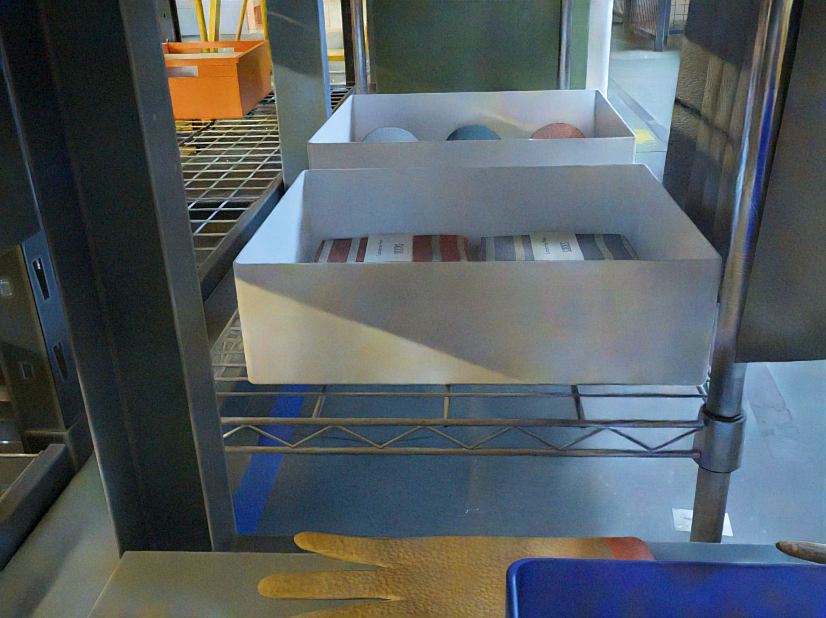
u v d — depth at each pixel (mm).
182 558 501
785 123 505
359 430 1069
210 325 985
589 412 1091
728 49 665
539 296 628
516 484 950
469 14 1705
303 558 497
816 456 983
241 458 1019
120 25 425
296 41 1378
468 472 975
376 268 627
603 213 903
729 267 562
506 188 898
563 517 893
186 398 516
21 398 686
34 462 684
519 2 1689
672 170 809
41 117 425
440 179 899
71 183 456
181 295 453
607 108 1112
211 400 504
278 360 666
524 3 1689
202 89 2053
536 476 963
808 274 547
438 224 920
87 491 685
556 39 1714
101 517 652
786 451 994
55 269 438
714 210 716
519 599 249
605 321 633
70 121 447
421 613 446
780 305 555
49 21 426
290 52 1386
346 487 956
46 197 429
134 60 393
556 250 852
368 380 668
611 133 1075
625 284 619
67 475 699
